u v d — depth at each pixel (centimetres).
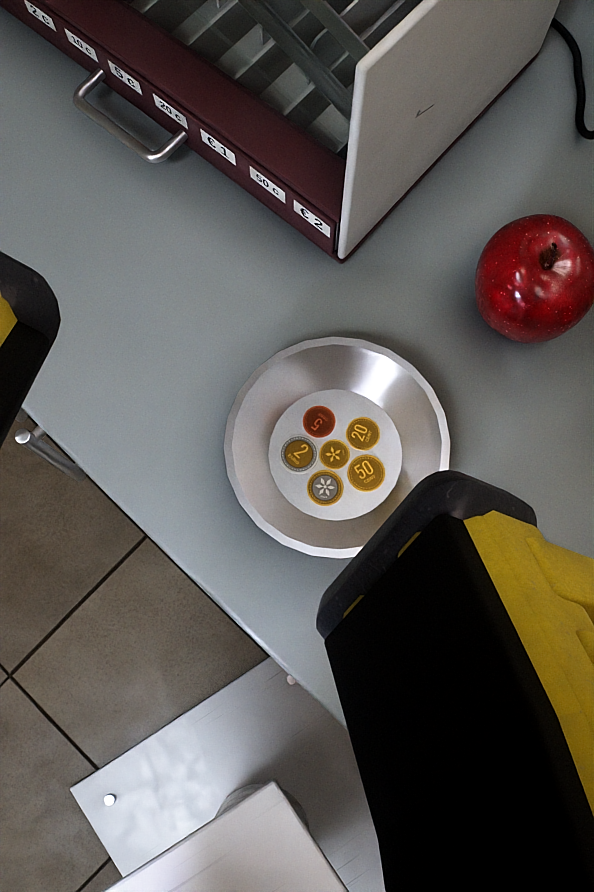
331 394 53.9
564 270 48.1
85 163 57.9
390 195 53.0
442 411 50.7
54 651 137.3
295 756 132.8
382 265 56.4
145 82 52.6
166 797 131.1
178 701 135.8
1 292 5.6
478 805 5.6
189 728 133.6
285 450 52.8
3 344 5.4
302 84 57.1
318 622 8.2
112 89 59.3
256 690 135.1
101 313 55.4
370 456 52.8
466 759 6.0
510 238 48.0
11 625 138.1
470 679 6.2
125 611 139.0
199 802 131.0
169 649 137.7
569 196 57.8
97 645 137.6
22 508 142.6
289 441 53.0
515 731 5.7
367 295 55.9
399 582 7.3
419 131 48.3
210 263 56.3
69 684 136.1
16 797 131.9
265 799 52.2
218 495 52.8
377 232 56.9
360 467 52.6
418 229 57.0
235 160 52.8
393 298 55.9
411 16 36.0
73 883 129.0
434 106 47.3
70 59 59.9
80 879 129.2
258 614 51.1
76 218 56.9
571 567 7.3
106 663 137.0
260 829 51.8
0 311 5.5
